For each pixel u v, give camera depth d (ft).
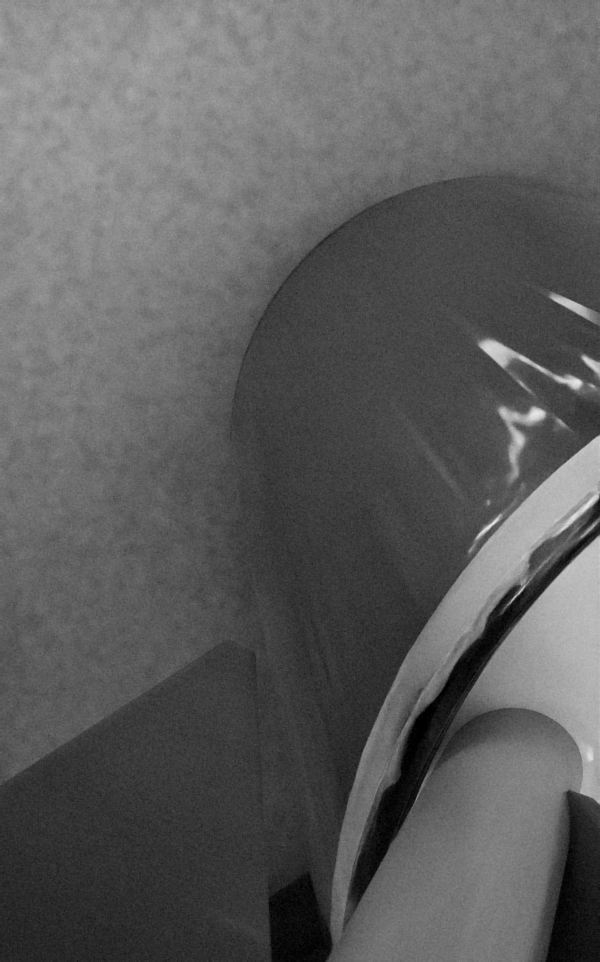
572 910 0.267
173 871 0.179
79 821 0.178
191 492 0.605
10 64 0.547
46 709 0.621
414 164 0.582
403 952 0.185
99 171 0.563
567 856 0.274
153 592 0.614
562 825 0.265
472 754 0.275
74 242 0.569
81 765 0.191
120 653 0.619
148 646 0.620
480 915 0.202
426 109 0.577
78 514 0.599
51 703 0.620
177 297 0.581
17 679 0.615
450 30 0.570
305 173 0.576
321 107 0.570
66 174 0.561
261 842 0.199
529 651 0.308
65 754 0.192
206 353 0.590
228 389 0.595
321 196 0.580
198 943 0.167
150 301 0.580
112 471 0.597
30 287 0.571
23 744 0.623
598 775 0.318
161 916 0.168
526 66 0.579
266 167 0.573
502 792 0.253
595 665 0.312
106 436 0.592
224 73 0.560
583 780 0.316
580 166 0.594
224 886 0.182
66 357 0.581
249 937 0.174
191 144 0.566
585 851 0.270
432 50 0.571
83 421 0.589
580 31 0.578
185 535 0.609
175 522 0.607
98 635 0.615
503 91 0.580
